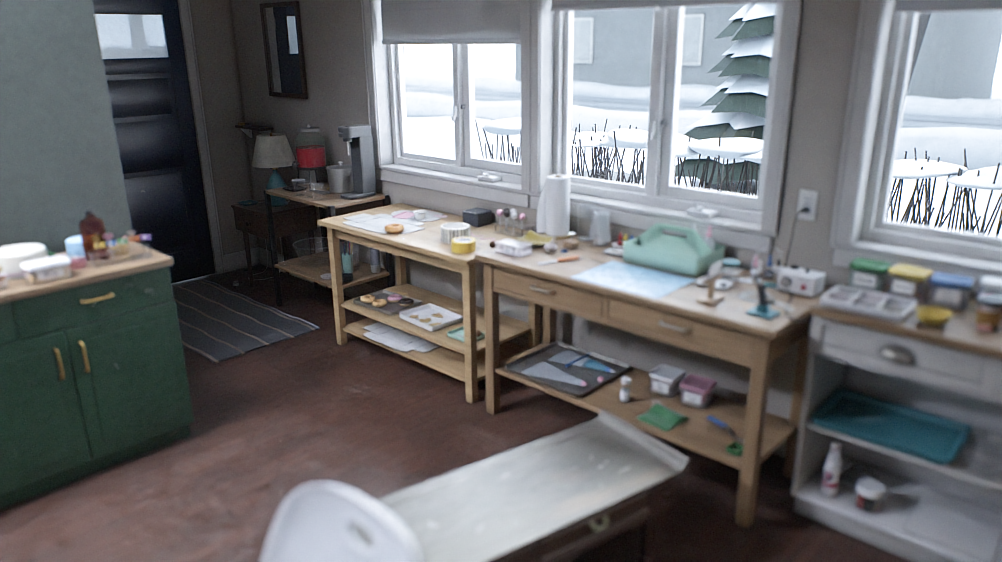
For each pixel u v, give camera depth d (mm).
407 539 1388
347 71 4630
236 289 5389
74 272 2932
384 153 4623
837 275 2841
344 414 3578
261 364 4140
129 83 5004
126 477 3083
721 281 2892
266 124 5441
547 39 3580
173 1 5100
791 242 2934
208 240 5641
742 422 2981
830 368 2727
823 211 2820
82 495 2964
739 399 3263
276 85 5188
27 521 2807
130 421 3134
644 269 3080
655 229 3181
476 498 2354
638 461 2548
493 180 4035
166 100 5204
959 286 2400
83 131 3182
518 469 2509
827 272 2864
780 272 2786
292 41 4927
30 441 2861
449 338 3801
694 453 3210
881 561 2542
